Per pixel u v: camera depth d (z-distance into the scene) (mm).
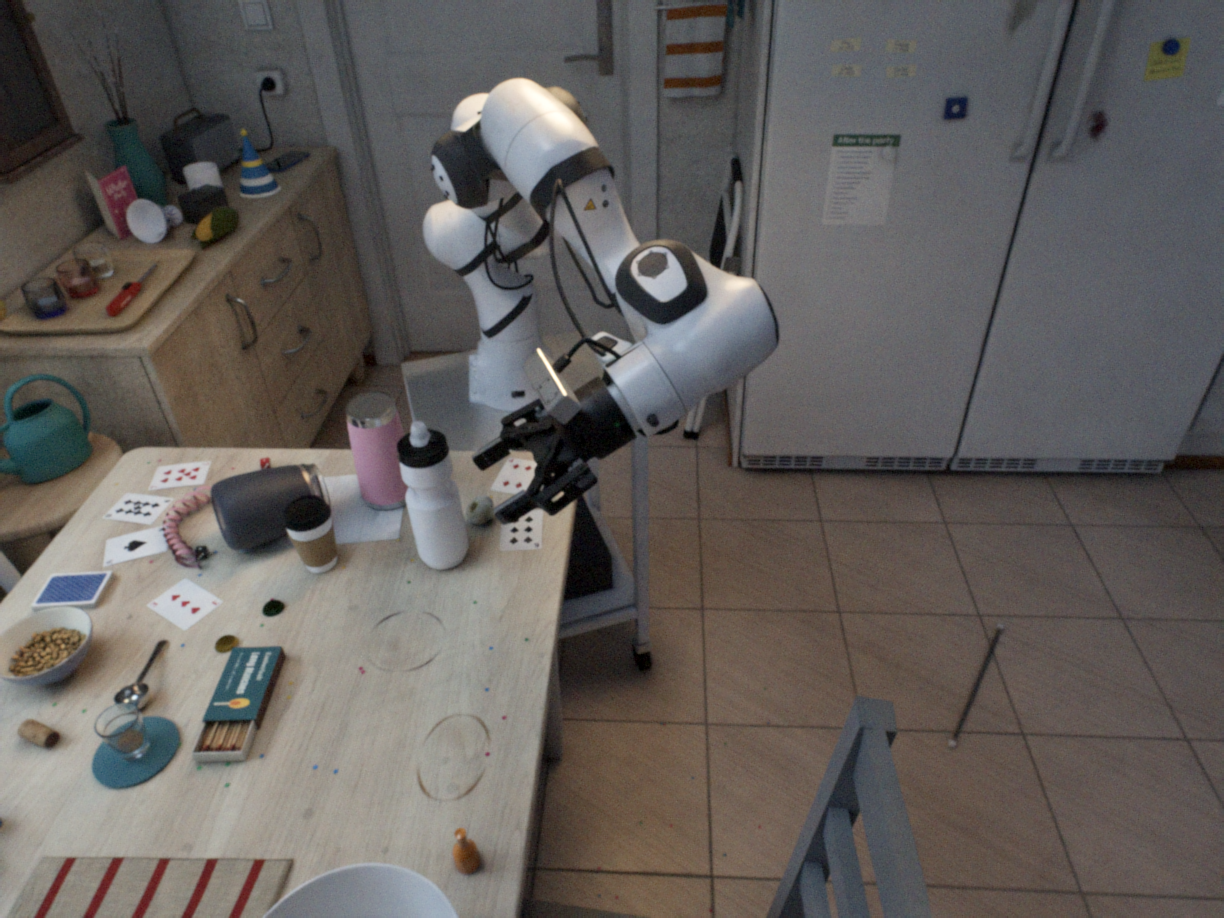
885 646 2055
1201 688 1933
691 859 1662
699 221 2754
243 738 1029
